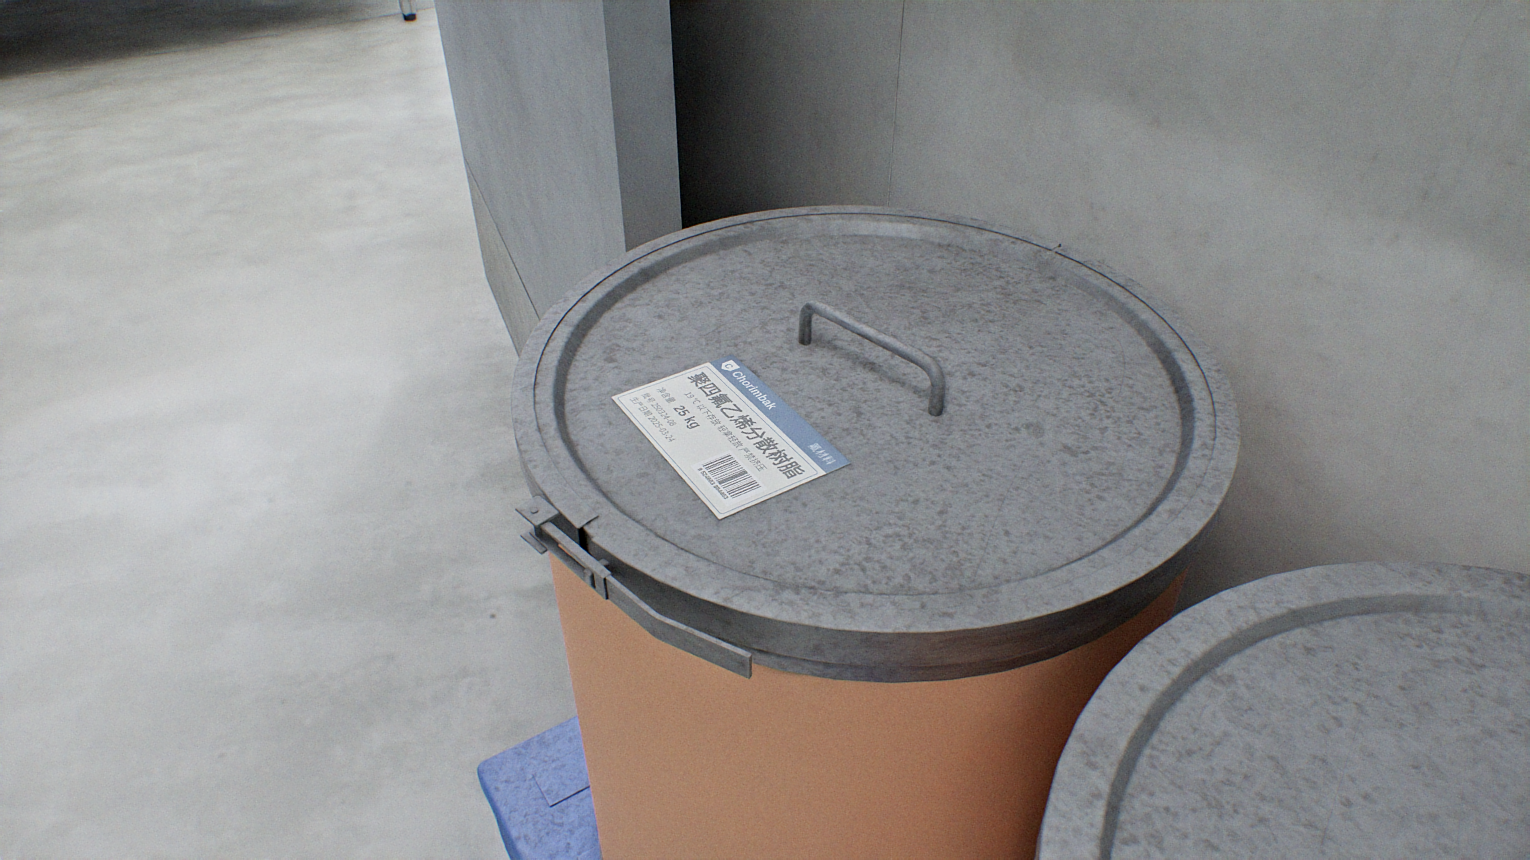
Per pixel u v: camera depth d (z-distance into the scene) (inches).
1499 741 16.32
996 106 32.42
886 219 29.57
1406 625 18.17
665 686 21.05
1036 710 20.22
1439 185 22.13
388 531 55.19
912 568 19.30
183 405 63.99
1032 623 17.97
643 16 27.34
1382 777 15.83
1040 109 30.93
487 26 45.92
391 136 96.37
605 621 21.42
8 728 45.58
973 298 26.79
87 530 55.35
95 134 97.03
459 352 68.41
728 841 23.31
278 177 89.54
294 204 85.48
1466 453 23.56
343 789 43.16
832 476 21.34
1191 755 16.14
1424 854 14.85
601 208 32.84
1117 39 27.80
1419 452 24.49
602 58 28.13
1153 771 15.92
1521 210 20.97
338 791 43.09
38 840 41.43
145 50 115.41
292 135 96.65
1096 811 15.05
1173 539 19.35
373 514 56.23
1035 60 30.46
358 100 103.44
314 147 94.49
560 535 19.75
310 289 74.81
